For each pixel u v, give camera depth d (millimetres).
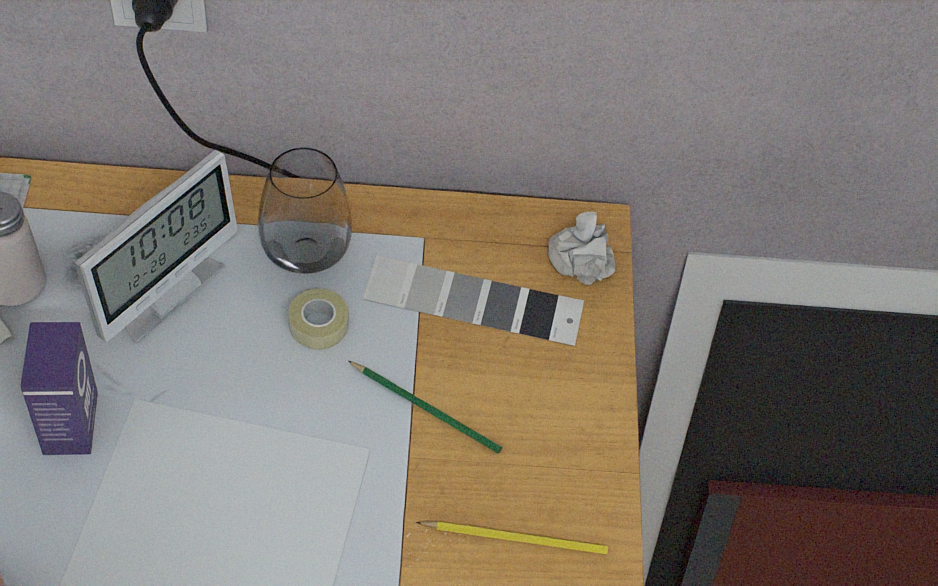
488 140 1401
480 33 1290
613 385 1288
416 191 1406
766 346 1608
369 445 1235
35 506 1180
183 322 1297
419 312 1326
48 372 1133
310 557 1168
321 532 1182
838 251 1515
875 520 1784
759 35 1278
